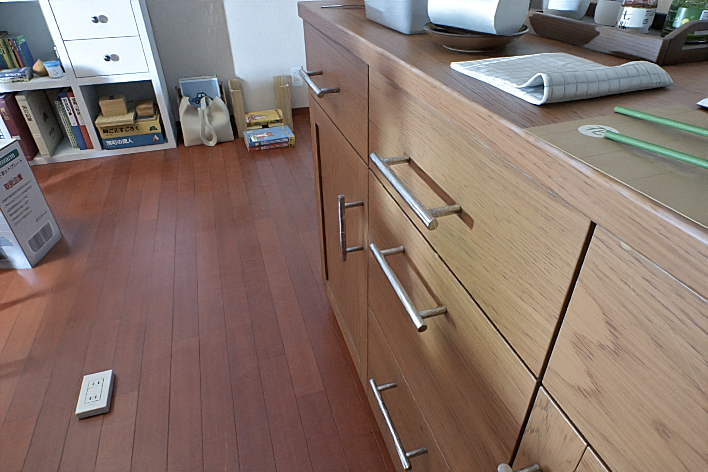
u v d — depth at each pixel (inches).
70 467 39.29
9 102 85.77
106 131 92.70
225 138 100.57
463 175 16.64
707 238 8.04
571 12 24.51
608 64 18.44
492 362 17.13
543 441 14.77
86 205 77.99
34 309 56.17
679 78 16.56
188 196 80.22
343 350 49.96
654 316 9.74
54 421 43.06
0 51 85.40
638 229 9.36
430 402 24.81
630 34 18.67
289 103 102.66
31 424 42.83
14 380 47.14
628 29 19.91
